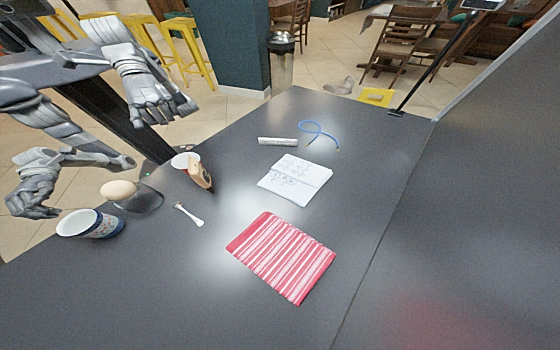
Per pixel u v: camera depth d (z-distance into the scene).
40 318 0.380
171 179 0.608
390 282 0.322
